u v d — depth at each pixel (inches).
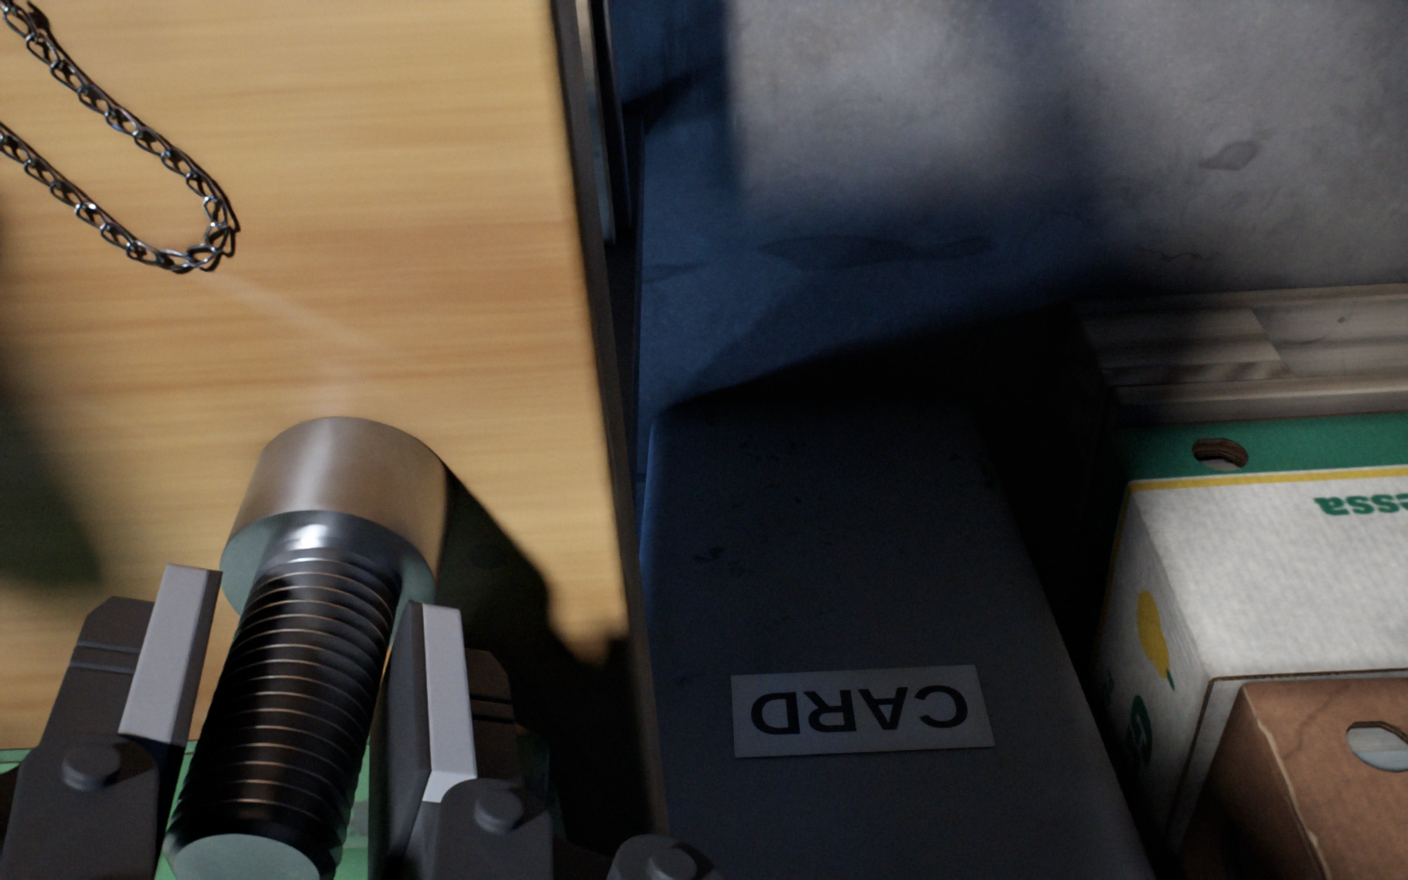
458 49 6.10
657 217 40.95
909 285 42.84
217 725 6.11
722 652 36.10
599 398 7.49
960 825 31.29
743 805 32.02
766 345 44.25
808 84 38.24
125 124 6.30
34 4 5.92
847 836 31.19
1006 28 37.33
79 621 8.51
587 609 8.57
